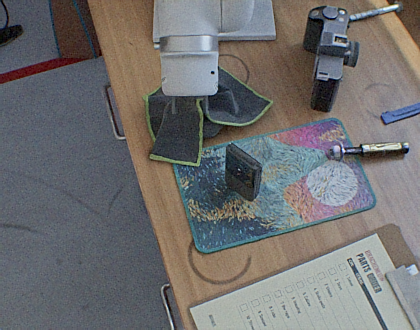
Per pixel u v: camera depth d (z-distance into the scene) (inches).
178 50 28.56
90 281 66.93
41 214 71.14
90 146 75.93
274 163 33.60
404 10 39.91
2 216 70.99
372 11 39.05
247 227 31.66
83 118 78.11
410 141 34.47
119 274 67.37
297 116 35.35
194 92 29.43
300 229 31.72
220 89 34.80
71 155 75.28
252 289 29.94
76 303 65.61
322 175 33.21
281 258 30.91
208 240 31.30
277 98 36.01
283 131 34.67
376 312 29.23
